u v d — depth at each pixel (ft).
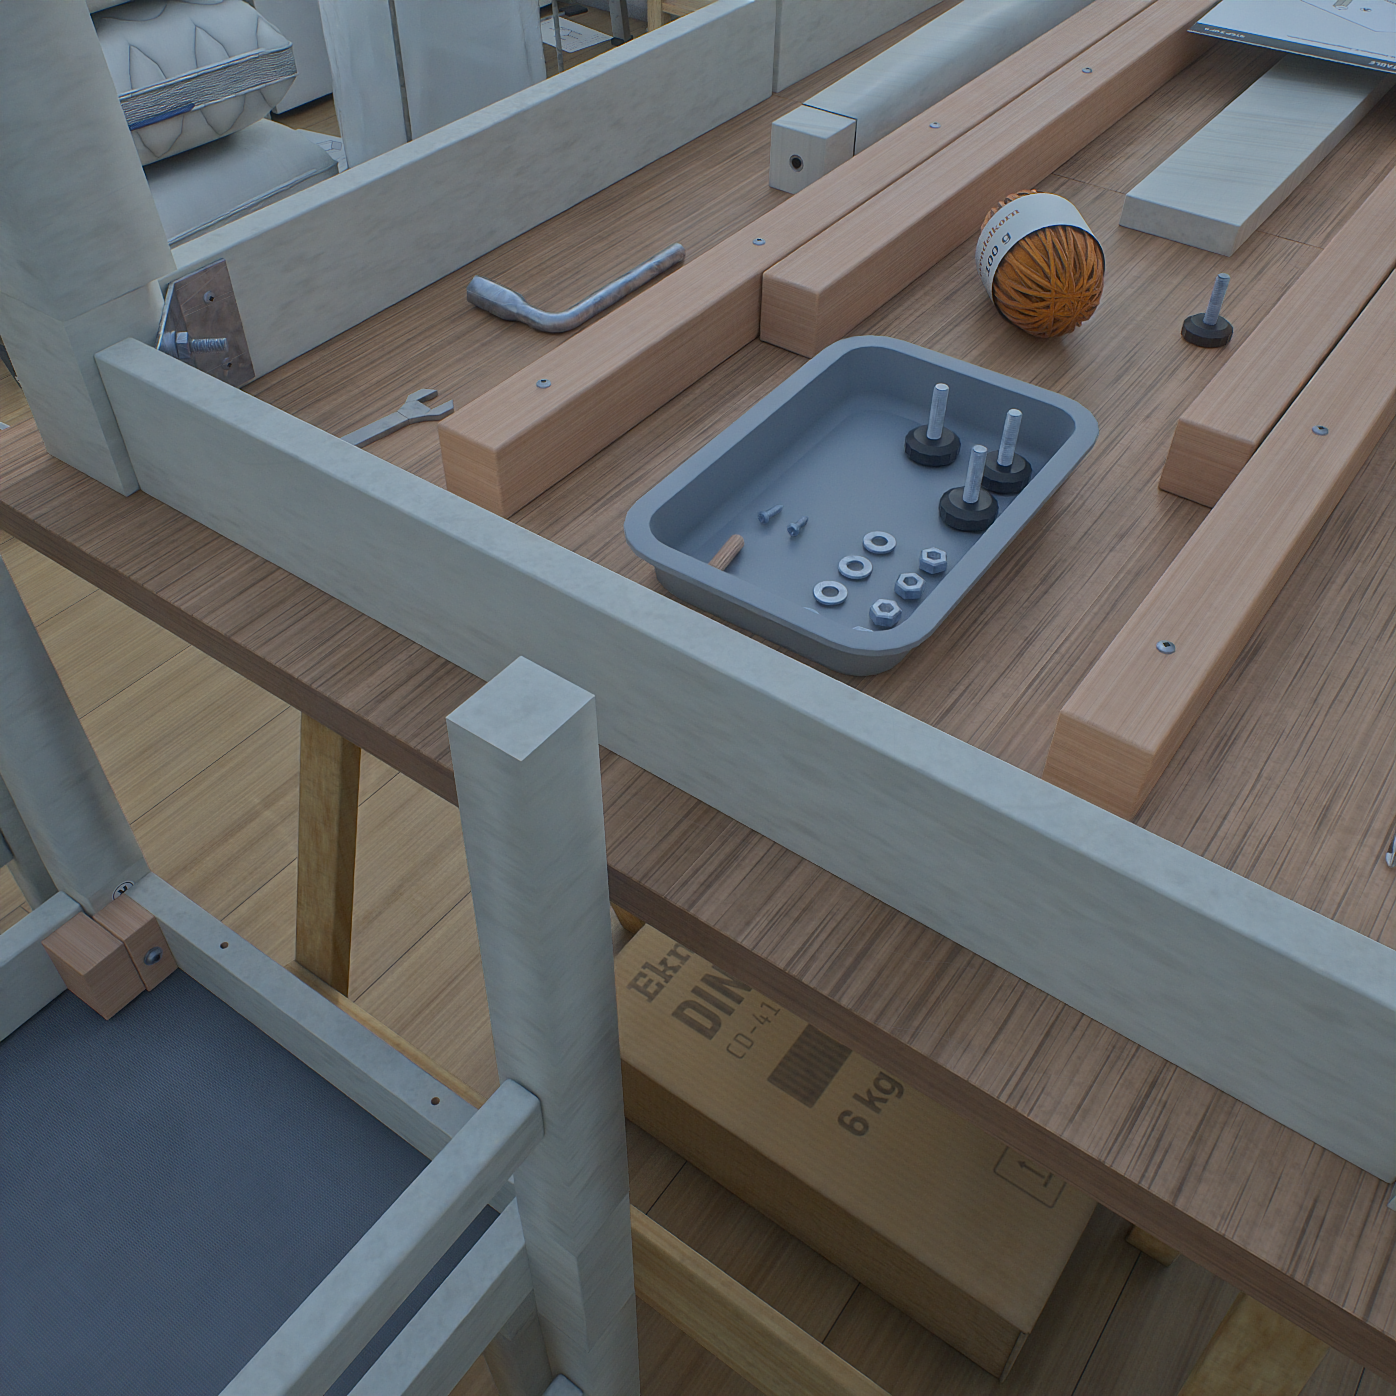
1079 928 1.503
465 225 2.835
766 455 2.323
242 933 4.723
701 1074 3.904
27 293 2.065
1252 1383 2.237
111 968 2.608
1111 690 1.770
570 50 10.834
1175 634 1.851
